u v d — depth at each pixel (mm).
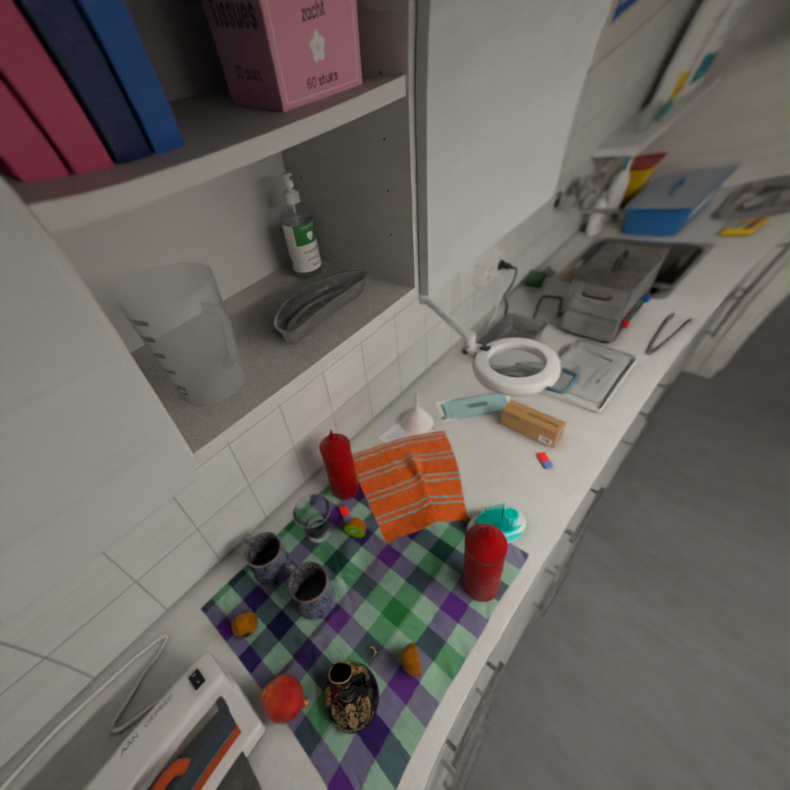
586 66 803
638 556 1849
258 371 608
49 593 785
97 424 390
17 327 324
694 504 1989
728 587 1760
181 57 606
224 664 912
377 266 747
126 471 430
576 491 1086
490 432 1261
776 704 1564
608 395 1298
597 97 1627
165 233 660
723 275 1640
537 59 684
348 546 1060
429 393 1417
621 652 1626
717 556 1834
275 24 452
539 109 746
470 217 720
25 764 881
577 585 1792
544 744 1483
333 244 793
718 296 1561
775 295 2188
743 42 1936
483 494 1115
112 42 377
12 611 413
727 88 1982
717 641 1650
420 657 868
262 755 804
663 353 1399
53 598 794
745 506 1972
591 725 1507
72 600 822
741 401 2369
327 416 1177
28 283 319
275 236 805
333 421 1208
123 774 731
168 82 602
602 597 1751
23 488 370
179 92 613
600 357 1377
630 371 1362
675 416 2345
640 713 1526
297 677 874
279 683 807
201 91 631
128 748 748
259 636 940
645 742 1488
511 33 615
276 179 762
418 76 534
